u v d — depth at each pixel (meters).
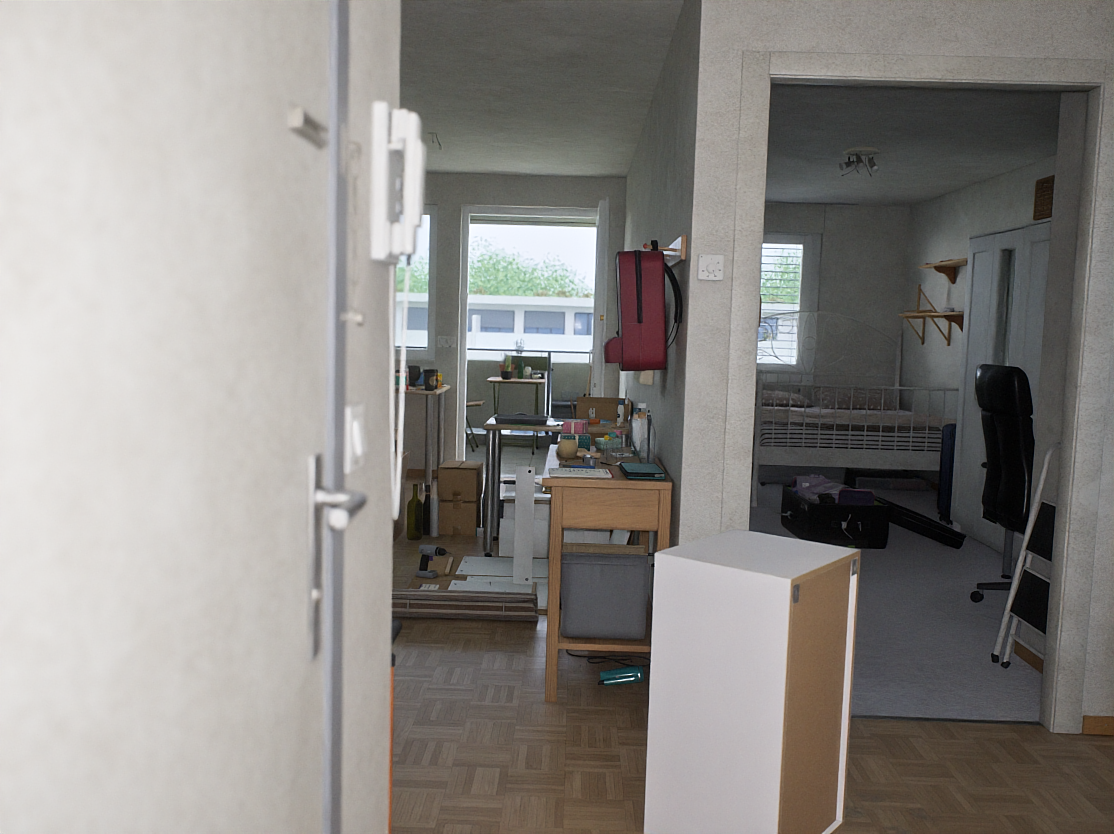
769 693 2.176
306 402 1.091
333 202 1.162
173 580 0.741
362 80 1.302
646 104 5.157
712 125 3.003
